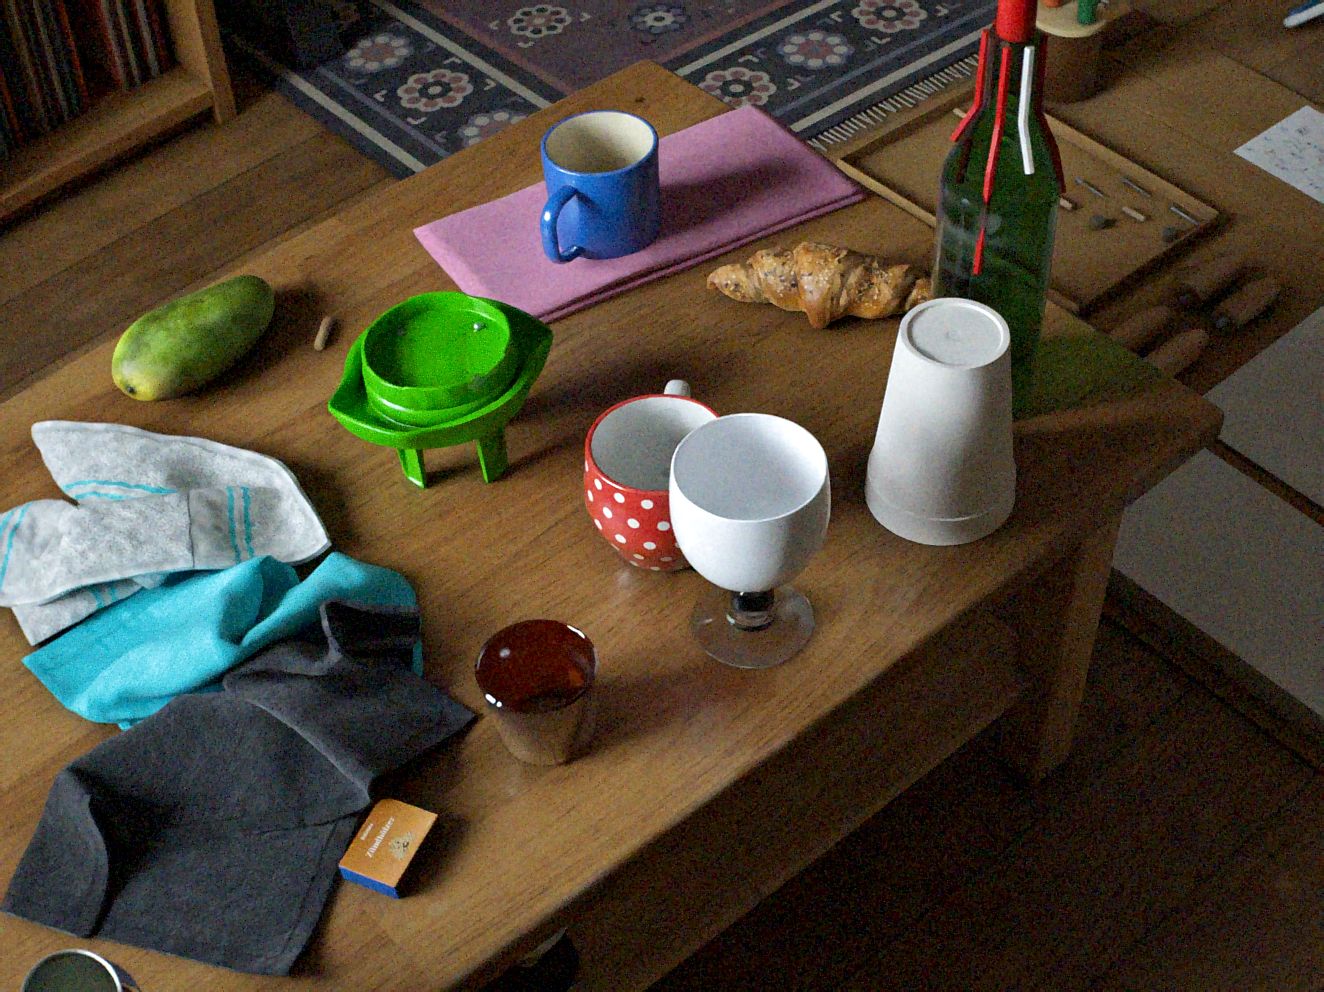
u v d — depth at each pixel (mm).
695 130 1433
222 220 2076
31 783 1033
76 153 2081
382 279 1328
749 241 1350
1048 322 1299
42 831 1000
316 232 1366
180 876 990
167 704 1046
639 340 1284
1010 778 1575
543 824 1024
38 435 1200
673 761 1053
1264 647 1617
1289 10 2390
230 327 1233
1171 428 1231
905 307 1285
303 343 1283
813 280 1266
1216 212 2045
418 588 1136
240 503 1155
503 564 1149
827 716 1080
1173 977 1446
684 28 2318
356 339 1286
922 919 1484
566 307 1298
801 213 1364
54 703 1072
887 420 1121
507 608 1126
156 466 1165
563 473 1200
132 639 1103
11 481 1195
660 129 1448
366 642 1092
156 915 973
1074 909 1489
